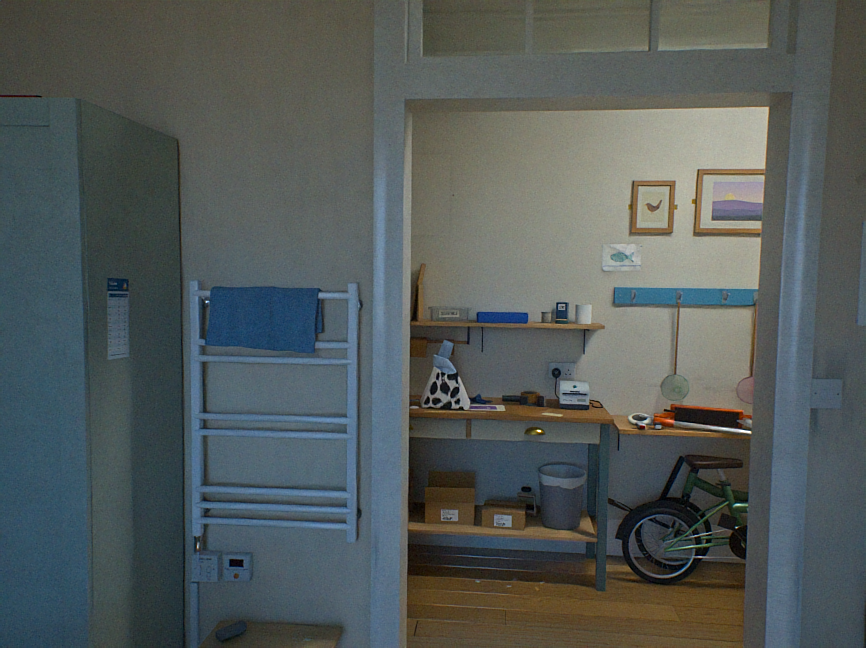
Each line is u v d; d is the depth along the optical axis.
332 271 2.116
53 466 1.705
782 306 1.982
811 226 1.947
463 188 3.837
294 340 2.058
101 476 1.750
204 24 2.097
